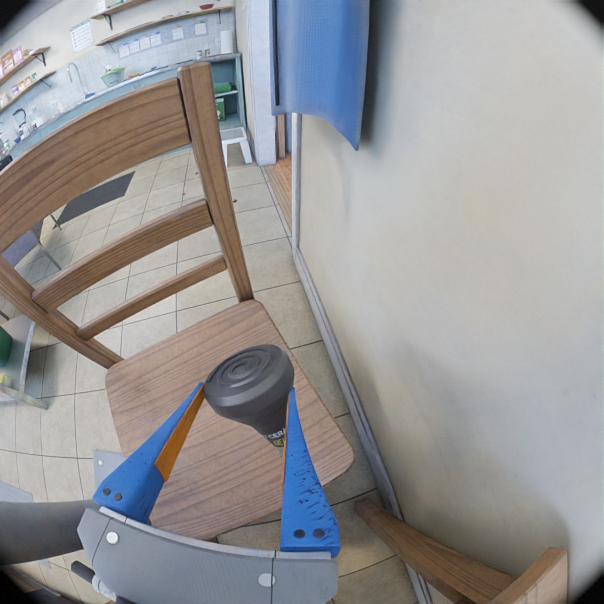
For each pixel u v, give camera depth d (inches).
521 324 6.88
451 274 10.40
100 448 25.48
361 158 15.18
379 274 17.55
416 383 15.38
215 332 19.22
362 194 16.70
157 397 15.90
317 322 39.28
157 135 8.11
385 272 16.63
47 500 16.52
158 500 11.53
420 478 15.95
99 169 7.46
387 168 12.84
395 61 8.14
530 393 6.50
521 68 3.18
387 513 17.86
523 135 4.59
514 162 5.42
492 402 8.65
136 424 14.50
